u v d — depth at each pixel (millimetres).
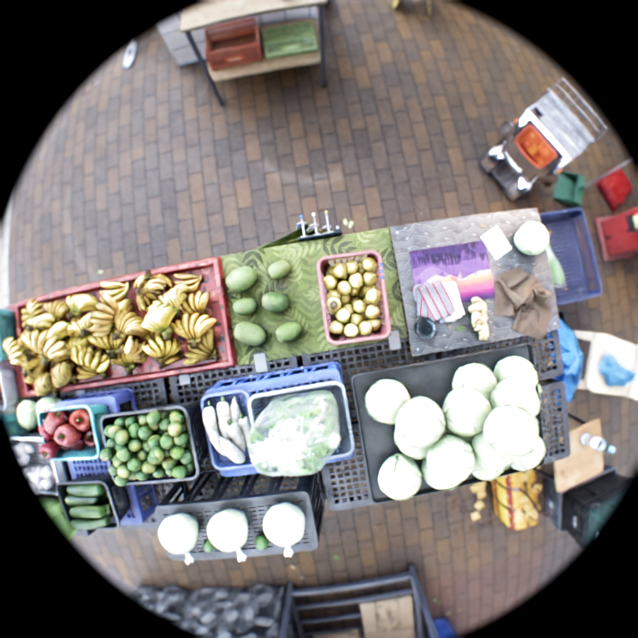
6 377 1207
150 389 1283
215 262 1259
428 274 1276
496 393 866
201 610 1891
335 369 1155
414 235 1283
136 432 986
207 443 1210
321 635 2037
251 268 1246
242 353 1285
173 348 1185
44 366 1220
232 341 1279
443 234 1283
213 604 1961
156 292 1188
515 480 1934
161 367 1255
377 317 1249
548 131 1584
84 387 1246
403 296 1277
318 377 1154
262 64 2052
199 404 1192
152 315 1076
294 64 2052
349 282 1164
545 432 1280
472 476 1020
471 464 823
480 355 1031
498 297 1274
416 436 823
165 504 1029
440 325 1273
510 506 1961
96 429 1043
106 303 1106
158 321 1061
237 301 1237
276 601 2004
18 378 1280
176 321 1162
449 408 860
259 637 1643
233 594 2084
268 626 1756
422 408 832
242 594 2082
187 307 1212
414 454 920
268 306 1224
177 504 1024
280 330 1218
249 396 1104
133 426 991
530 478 1929
